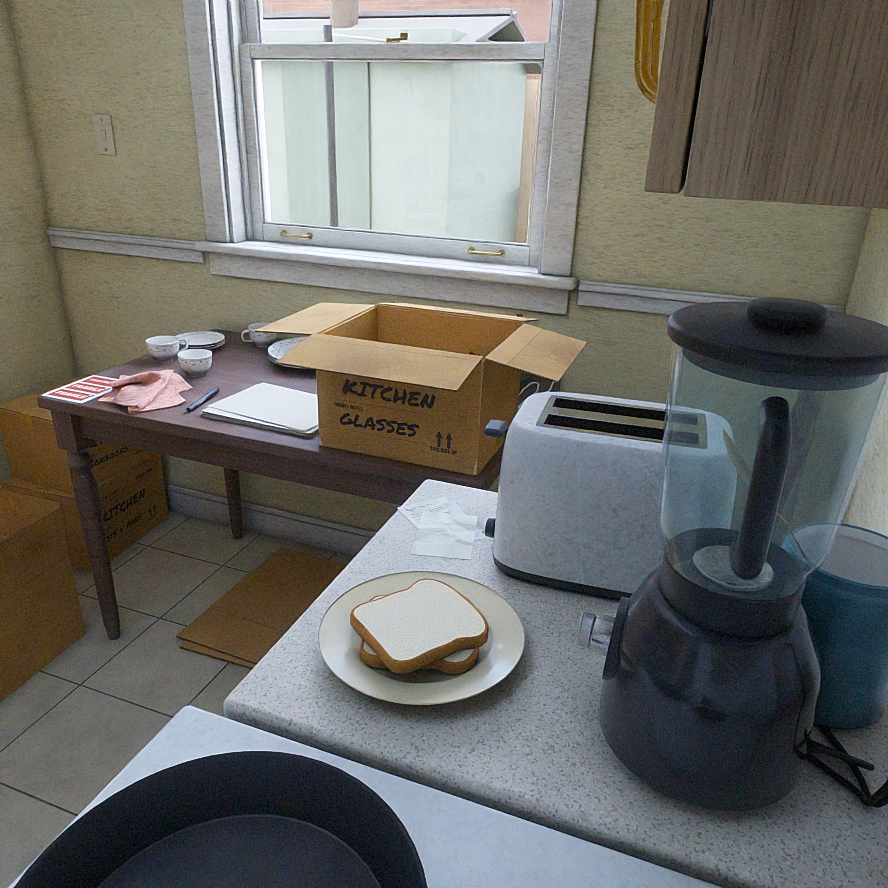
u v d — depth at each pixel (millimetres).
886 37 318
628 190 1808
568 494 784
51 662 2028
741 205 1732
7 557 1824
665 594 571
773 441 414
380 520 2474
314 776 535
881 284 1387
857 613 603
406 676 692
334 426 1546
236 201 2242
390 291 2123
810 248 1714
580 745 631
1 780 1671
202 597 2315
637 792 589
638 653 570
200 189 2239
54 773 1693
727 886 534
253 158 2230
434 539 927
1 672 1877
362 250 2209
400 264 2040
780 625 536
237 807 542
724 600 527
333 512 2534
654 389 1972
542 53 1838
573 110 1767
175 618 2217
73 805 1617
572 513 791
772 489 419
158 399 1773
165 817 524
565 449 770
